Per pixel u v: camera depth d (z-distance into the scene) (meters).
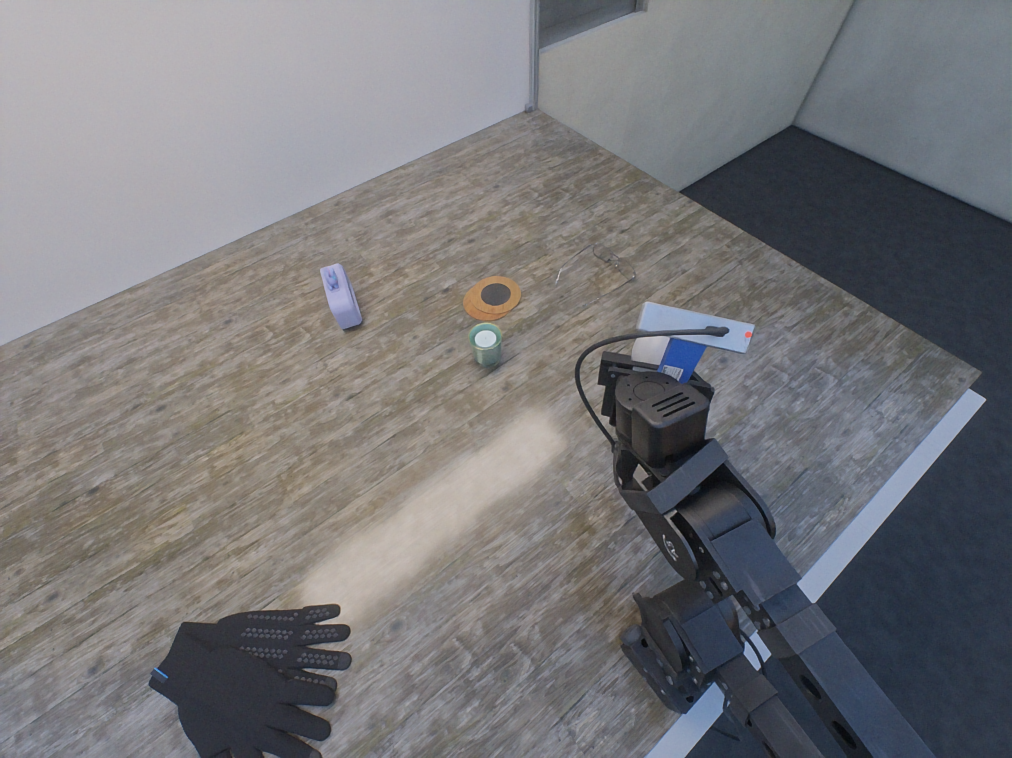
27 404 0.839
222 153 0.936
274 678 0.576
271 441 0.777
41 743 0.561
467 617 0.617
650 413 0.340
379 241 1.049
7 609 0.647
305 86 0.948
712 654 0.424
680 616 0.448
